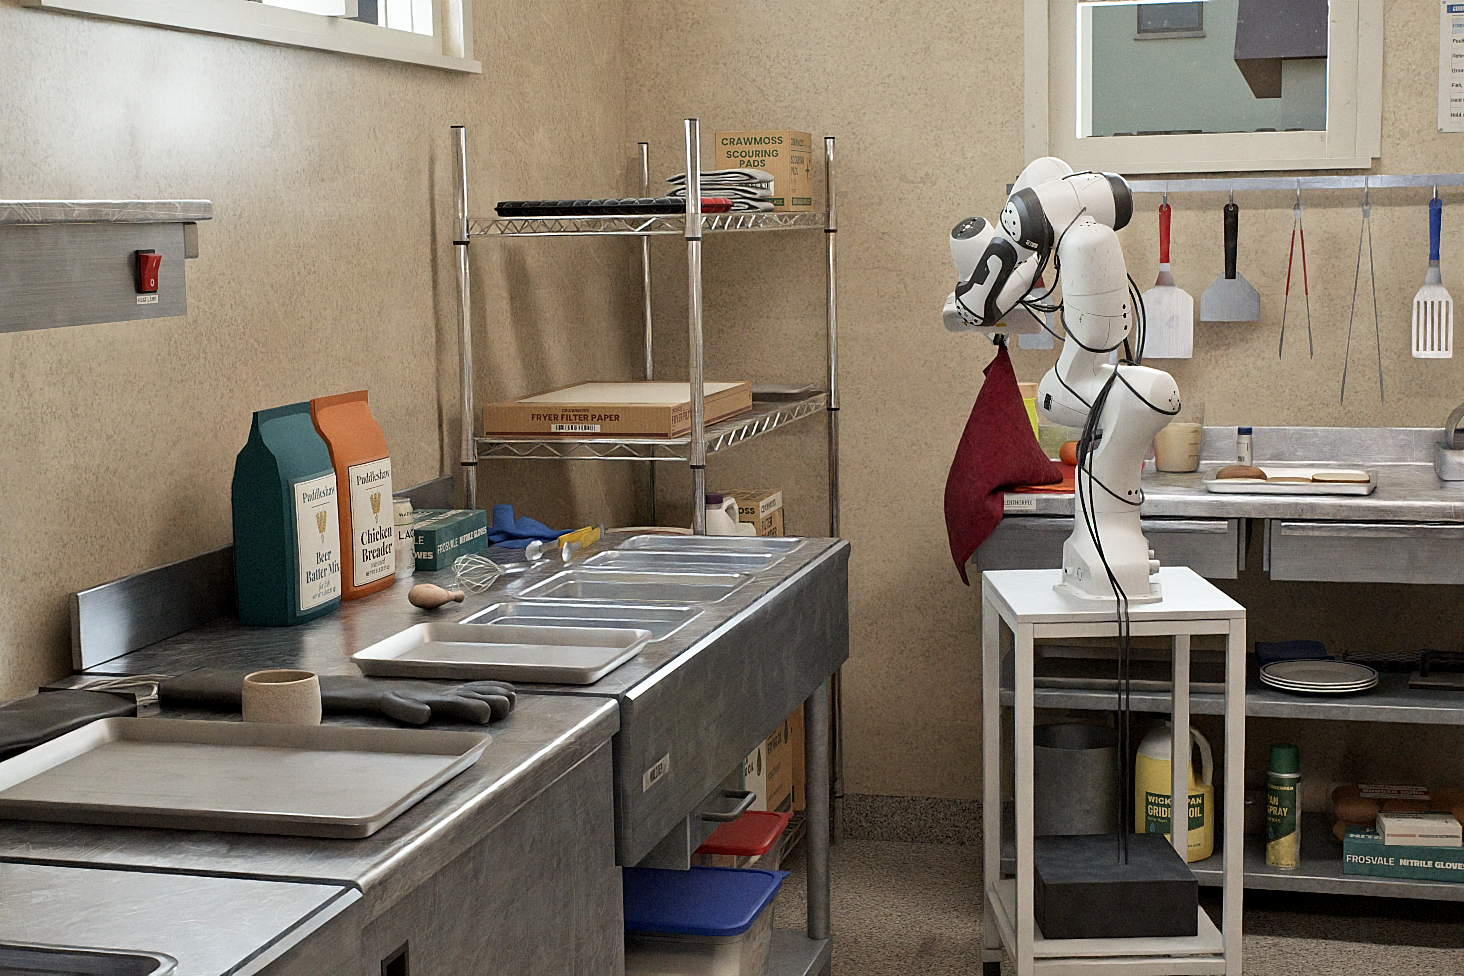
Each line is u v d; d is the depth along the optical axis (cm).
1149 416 360.5
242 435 322.1
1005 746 493.6
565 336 460.4
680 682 273.4
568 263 461.5
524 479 437.8
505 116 424.4
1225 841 359.5
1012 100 474.2
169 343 301.1
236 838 197.4
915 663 496.7
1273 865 431.0
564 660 273.4
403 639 280.9
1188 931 367.9
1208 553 419.8
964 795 497.7
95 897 180.8
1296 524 412.1
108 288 163.6
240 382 321.3
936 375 486.7
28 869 189.1
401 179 376.6
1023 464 426.7
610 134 487.6
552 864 233.1
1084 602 360.6
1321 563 414.3
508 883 220.3
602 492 486.1
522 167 433.9
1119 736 352.2
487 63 414.7
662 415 385.6
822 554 358.7
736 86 490.2
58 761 225.0
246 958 165.5
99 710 241.2
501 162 422.7
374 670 265.6
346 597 319.6
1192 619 353.5
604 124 483.4
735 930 318.8
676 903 330.7
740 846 351.3
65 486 276.6
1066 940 367.5
